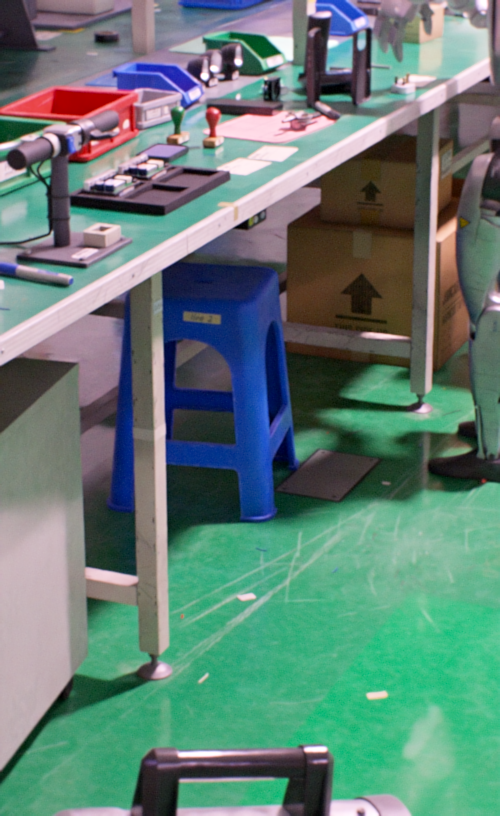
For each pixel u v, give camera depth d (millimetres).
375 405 4594
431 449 4331
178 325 3883
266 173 3433
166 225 3109
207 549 3839
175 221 3132
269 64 4275
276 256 5779
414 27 4628
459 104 7824
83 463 4261
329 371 4820
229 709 3243
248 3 5156
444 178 4946
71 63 4420
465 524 3947
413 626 3523
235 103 3900
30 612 3002
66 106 3735
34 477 2966
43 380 3025
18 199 3268
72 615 3191
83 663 3396
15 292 2773
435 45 4619
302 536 3895
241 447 3924
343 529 3926
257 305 3870
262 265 5691
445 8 5035
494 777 3039
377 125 3803
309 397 4647
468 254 3997
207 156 3556
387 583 3692
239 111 3884
